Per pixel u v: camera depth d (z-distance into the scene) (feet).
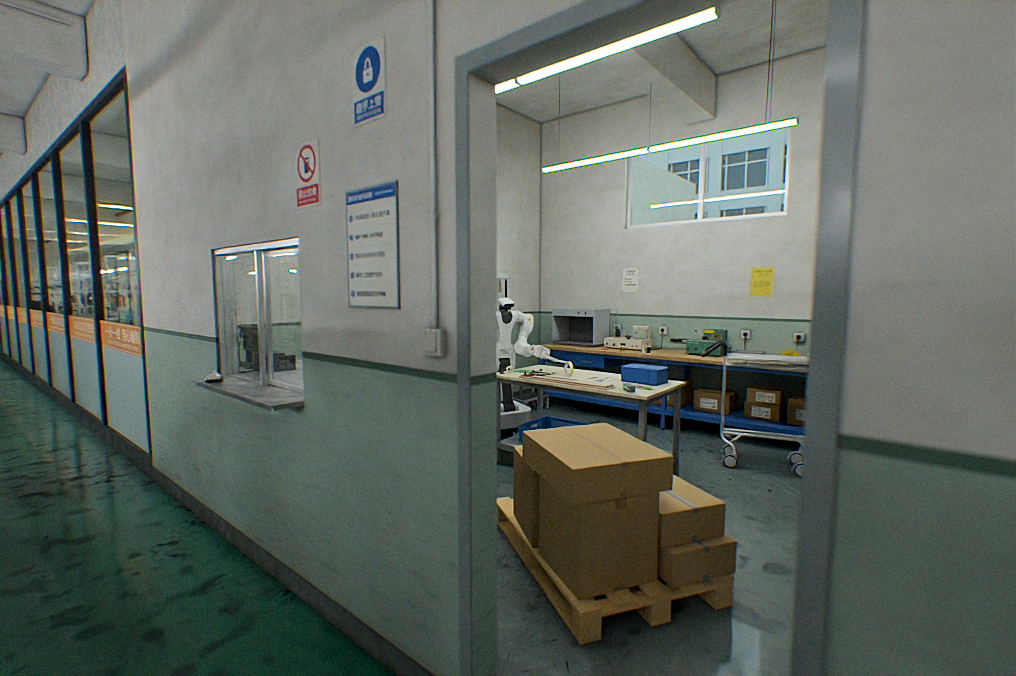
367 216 5.904
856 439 2.949
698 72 16.134
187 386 10.478
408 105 5.324
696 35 14.743
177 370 10.823
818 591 3.114
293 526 7.764
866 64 2.796
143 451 13.224
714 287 17.986
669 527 7.357
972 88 2.527
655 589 7.205
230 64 8.060
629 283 20.118
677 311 18.926
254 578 8.273
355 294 6.180
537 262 22.785
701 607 7.534
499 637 6.869
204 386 8.557
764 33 14.621
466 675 5.330
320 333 6.830
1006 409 2.529
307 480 7.365
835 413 2.989
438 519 5.484
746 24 14.134
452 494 5.306
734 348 17.690
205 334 9.604
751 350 16.709
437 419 5.378
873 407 2.885
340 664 6.364
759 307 17.070
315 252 6.766
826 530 3.062
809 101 15.717
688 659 6.463
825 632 3.125
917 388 2.751
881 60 2.752
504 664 6.370
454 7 4.793
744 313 17.394
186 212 9.803
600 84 18.220
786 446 15.470
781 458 14.344
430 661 5.756
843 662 3.073
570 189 21.598
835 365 2.972
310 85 6.552
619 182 20.093
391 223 5.619
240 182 8.128
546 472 7.687
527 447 8.450
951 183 2.603
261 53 7.359
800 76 15.826
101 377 15.666
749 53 15.842
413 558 5.828
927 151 2.655
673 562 7.205
